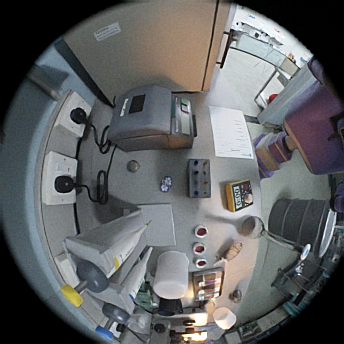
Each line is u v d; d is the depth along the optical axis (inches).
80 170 10.22
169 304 6.88
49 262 2.70
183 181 11.75
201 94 13.31
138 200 11.64
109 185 11.97
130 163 11.37
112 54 4.78
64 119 5.12
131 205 11.59
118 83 9.23
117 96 11.50
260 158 27.16
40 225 3.17
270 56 50.32
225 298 9.01
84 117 7.04
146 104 7.51
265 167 27.23
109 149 12.51
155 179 11.87
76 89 6.96
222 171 11.74
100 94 11.84
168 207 10.95
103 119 13.40
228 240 10.67
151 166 12.07
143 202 11.59
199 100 13.13
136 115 7.39
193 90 12.36
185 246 10.80
